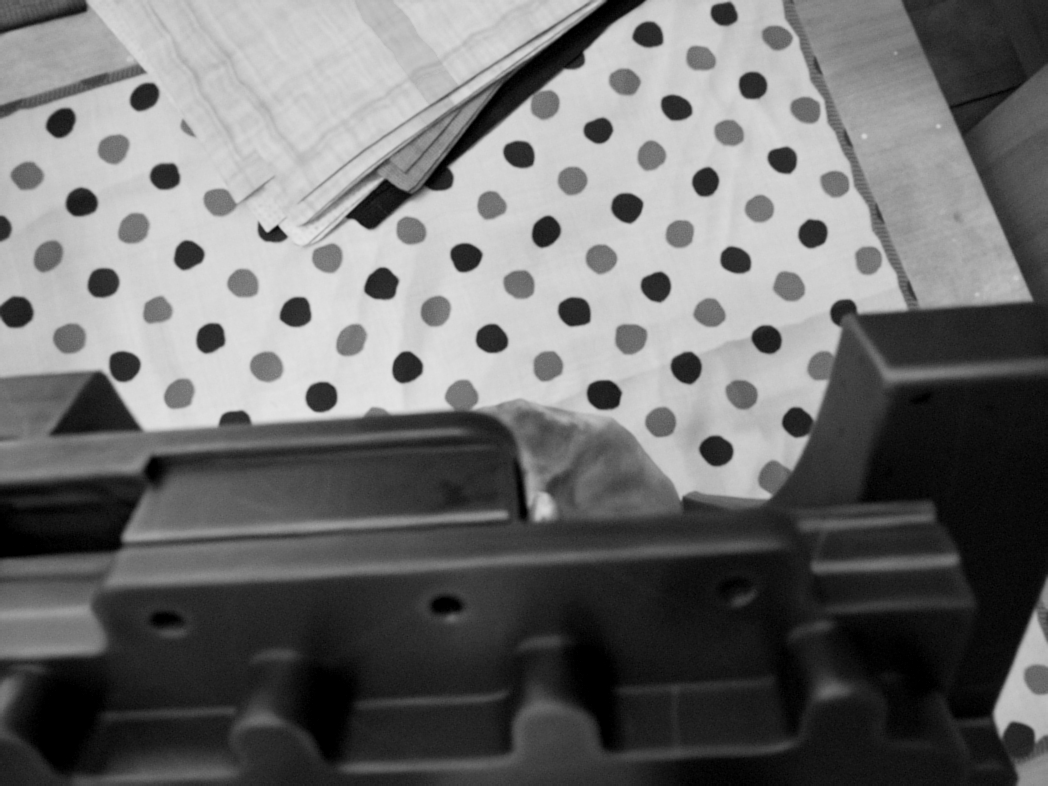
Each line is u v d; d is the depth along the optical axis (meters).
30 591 0.069
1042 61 0.443
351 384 0.275
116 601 0.061
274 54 0.274
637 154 0.291
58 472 0.069
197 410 0.272
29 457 0.071
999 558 0.085
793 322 0.284
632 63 0.297
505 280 0.283
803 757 0.063
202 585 0.060
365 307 0.280
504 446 0.070
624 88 0.295
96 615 0.062
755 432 0.277
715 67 0.297
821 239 0.289
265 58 0.274
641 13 0.300
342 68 0.274
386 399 0.275
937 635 0.063
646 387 0.278
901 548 0.065
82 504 0.074
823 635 0.062
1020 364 0.071
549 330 0.280
